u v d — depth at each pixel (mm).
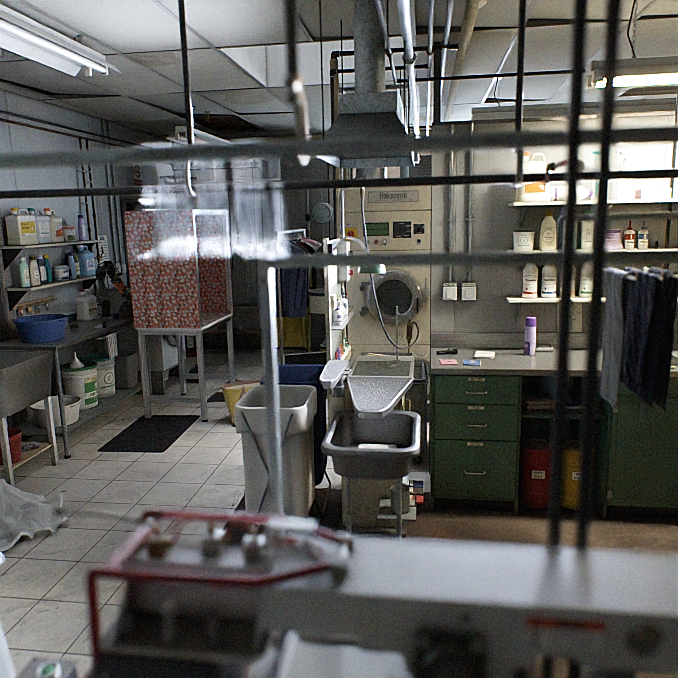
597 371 1018
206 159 1251
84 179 5842
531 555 1041
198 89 4922
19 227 4719
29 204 5114
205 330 5390
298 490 3155
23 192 2476
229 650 973
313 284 6468
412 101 3976
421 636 926
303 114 1273
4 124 4806
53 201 5444
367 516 3445
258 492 3176
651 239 3711
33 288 4822
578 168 961
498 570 999
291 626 972
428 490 3968
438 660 914
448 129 3749
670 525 3458
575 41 926
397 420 2981
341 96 2875
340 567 978
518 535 3390
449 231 3847
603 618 896
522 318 3912
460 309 3956
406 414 2964
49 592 2969
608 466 3471
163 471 4368
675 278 2134
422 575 990
